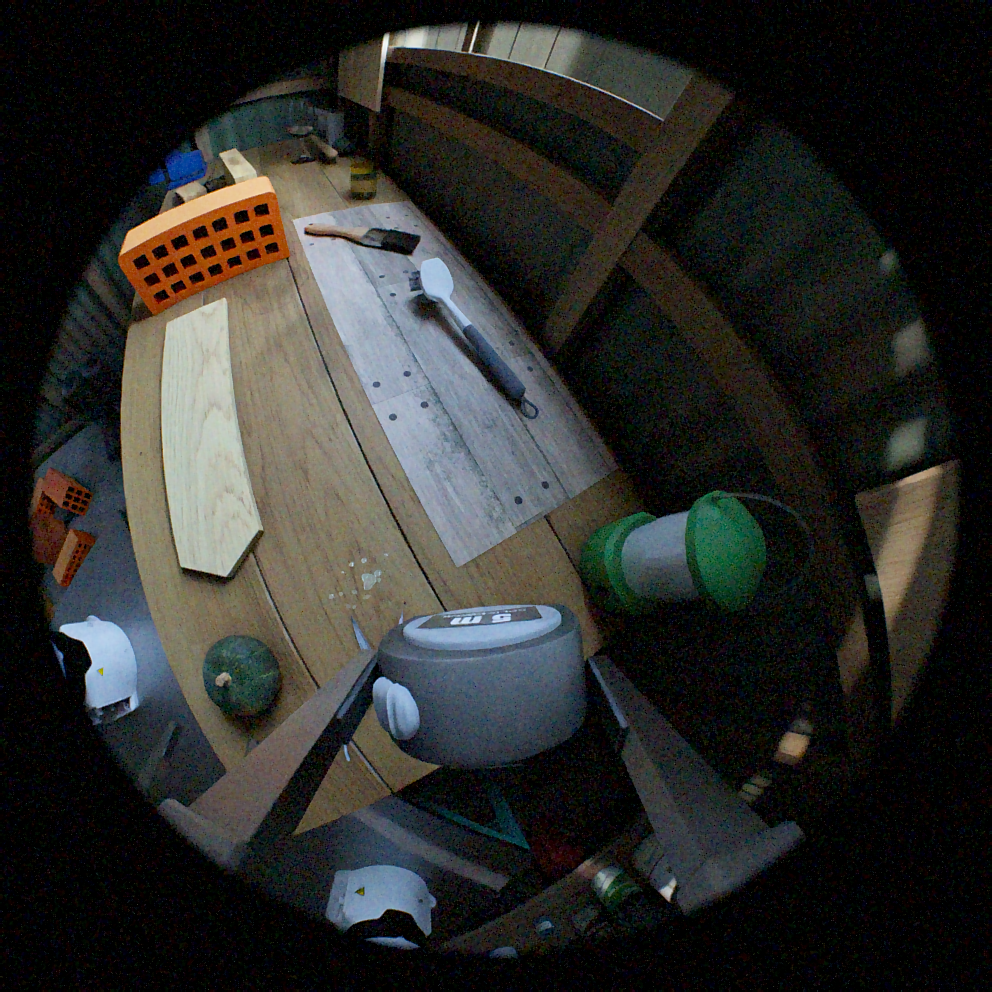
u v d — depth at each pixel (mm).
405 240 403
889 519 128
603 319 376
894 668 123
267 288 329
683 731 619
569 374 476
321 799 183
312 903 190
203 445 241
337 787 193
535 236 390
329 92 446
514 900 589
